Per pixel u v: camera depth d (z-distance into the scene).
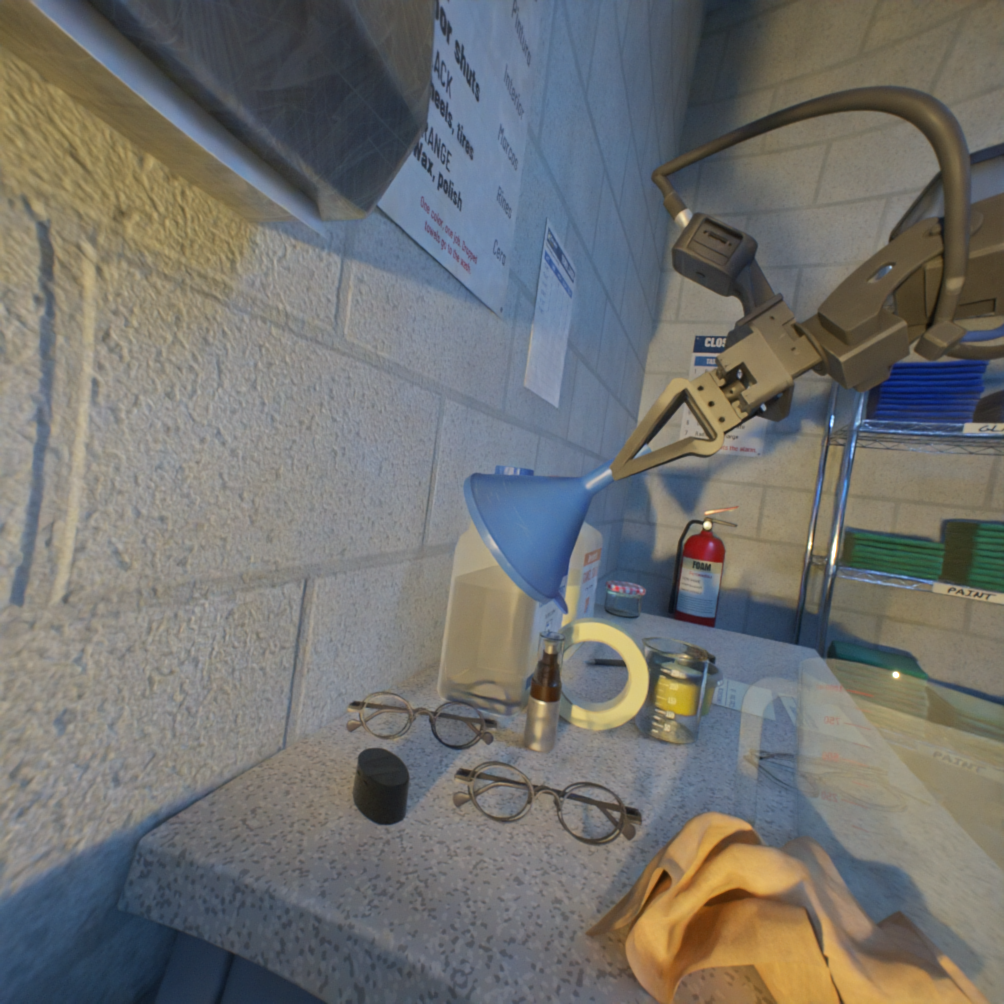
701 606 1.999
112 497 0.325
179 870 0.364
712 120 2.178
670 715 0.593
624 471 0.388
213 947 0.377
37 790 0.326
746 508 2.109
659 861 0.300
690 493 2.179
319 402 0.473
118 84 0.279
